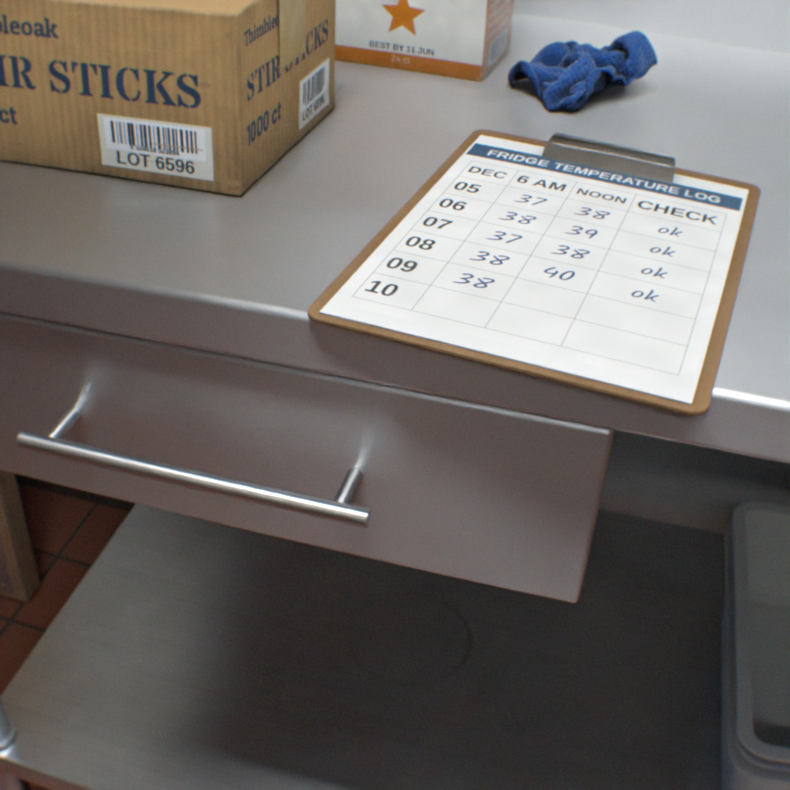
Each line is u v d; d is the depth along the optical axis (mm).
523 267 656
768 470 1418
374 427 656
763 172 815
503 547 681
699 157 831
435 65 956
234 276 647
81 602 1288
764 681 1171
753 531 1232
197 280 642
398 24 946
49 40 711
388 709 1178
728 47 1091
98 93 722
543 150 800
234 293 631
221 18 665
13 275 658
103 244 677
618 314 615
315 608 1299
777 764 946
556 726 1164
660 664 1240
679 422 584
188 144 725
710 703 1192
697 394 557
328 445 674
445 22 930
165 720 1151
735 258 685
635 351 583
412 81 945
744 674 1015
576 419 602
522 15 1142
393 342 607
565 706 1187
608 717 1175
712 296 637
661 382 563
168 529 1402
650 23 1109
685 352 585
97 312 656
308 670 1219
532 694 1200
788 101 960
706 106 932
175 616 1278
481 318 605
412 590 1329
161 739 1130
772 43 1082
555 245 681
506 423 627
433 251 668
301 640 1256
